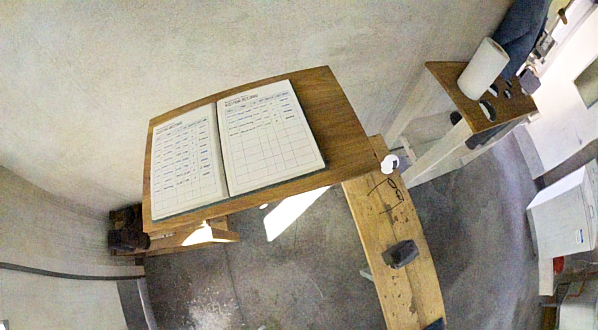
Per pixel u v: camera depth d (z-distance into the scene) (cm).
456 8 35.8
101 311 64.5
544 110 88.3
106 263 86.0
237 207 39.5
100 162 57.2
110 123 44.8
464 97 51.5
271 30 39.9
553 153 85.0
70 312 36.7
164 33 30.9
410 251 68.6
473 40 48.7
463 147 92.0
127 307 91.6
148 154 46.2
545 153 99.0
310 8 36.5
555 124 74.8
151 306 110.4
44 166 37.4
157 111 50.1
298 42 45.0
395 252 69.1
